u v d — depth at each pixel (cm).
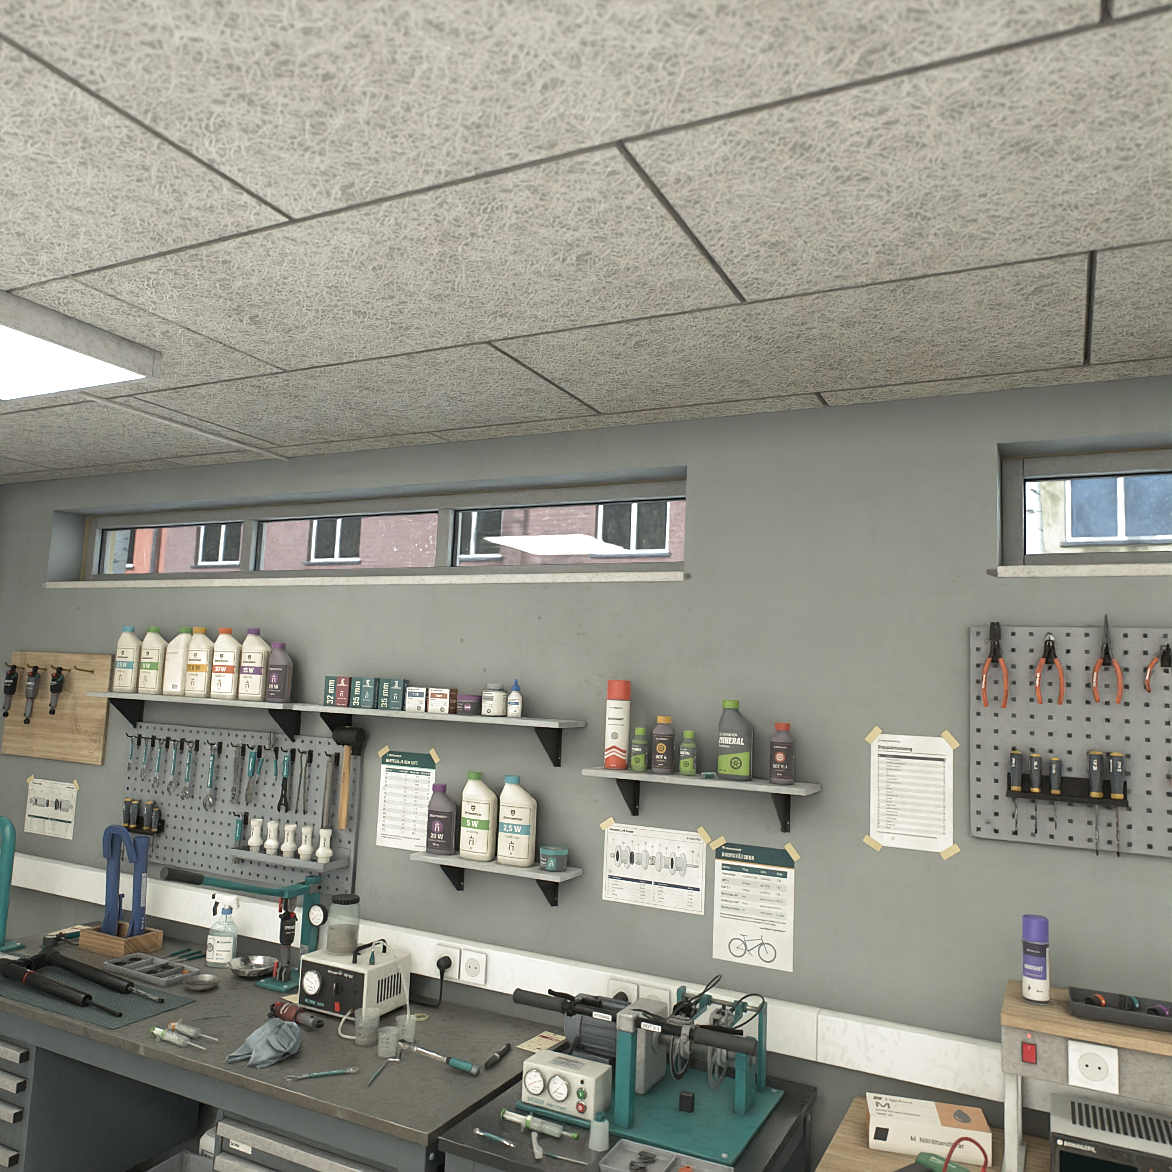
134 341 223.5
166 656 339.6
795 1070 234.4
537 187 146.1
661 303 187.9
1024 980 195.6
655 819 258.7
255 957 302.2
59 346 209.3
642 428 274.7
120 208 158.7
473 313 197.3
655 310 191.5
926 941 224.4
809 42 110.9
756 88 119.8
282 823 316.3
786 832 242.3
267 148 138.5
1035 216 148.1
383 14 109.4
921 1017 223.0
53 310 205.4
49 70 122.5
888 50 111.7
